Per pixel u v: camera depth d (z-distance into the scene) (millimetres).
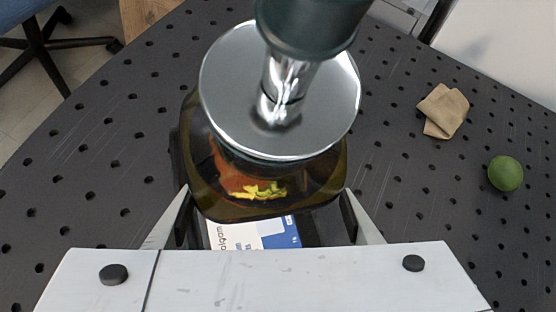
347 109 73
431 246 105
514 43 928
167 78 464
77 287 55
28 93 860
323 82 72
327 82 72
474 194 628
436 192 591
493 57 972
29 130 818
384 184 551
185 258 74
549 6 833
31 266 265
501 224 619
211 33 544
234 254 80
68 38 935
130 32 1002
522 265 591
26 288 252
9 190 283
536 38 905
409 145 619
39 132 331
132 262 67
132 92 425
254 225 381
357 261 90
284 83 55
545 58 947
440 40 956
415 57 764
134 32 1000
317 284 79
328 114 71
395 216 530
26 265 262
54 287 52
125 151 384
